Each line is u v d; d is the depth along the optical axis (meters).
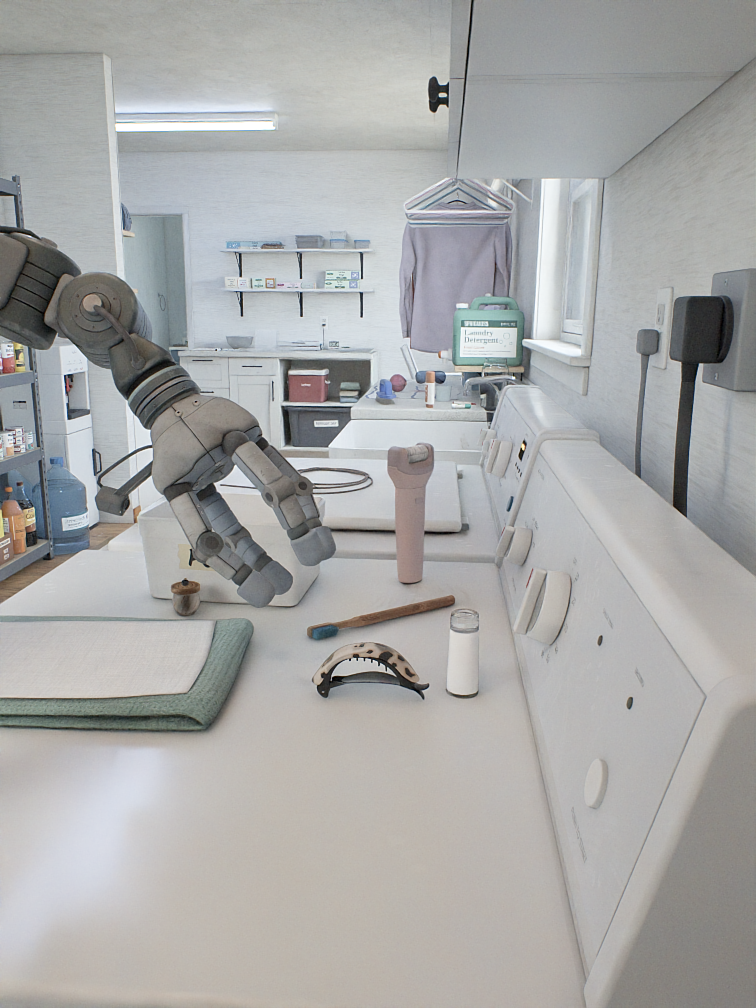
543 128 1.173
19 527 3.842
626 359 1.406
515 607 0.876
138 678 0.688
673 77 0.915
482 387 2.549
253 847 0.507
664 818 0.361
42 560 4.106
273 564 0.727
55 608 0.908
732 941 0.359
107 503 0.712
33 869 0.485
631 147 1.302
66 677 0.689
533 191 3.001
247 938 0.433
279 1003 0.394
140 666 0.711
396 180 6.752
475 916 0.450
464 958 0.421
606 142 1.266
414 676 0.690
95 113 4.300
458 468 1.739
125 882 0.475
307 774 0.587
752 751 0.337
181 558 0.915
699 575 0.496
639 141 1.256
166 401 0.684
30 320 0.688
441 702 0.697
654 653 0.443
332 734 0.643
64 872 0.483
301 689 0.718
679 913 0.358
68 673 0.697
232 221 6.944
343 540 1.186
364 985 0.404
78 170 4.377
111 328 0.683
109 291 0.685
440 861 0.495
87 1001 0.399
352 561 1.087
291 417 6.788
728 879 0.352
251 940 0.432
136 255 8.358
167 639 0.770
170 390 0.686
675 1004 0.369
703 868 0.352
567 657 0.614
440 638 0.833
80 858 0.495
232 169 6.844
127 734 0.640
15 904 0.457
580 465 0.850
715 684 0.365
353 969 0.413
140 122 5.577
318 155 6.758
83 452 4.547
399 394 3.263
